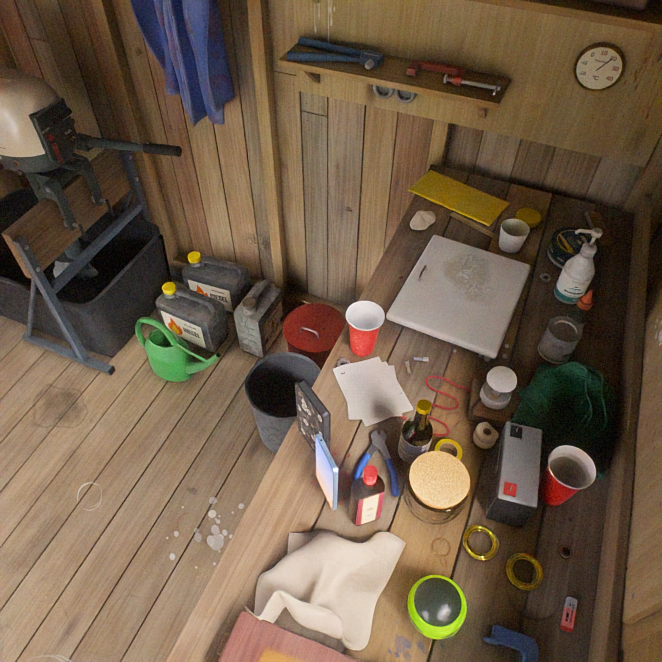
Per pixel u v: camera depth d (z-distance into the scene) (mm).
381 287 1334
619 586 825
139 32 1827
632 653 731
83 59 2008
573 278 1240
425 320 1234
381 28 1447
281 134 1901
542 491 972
